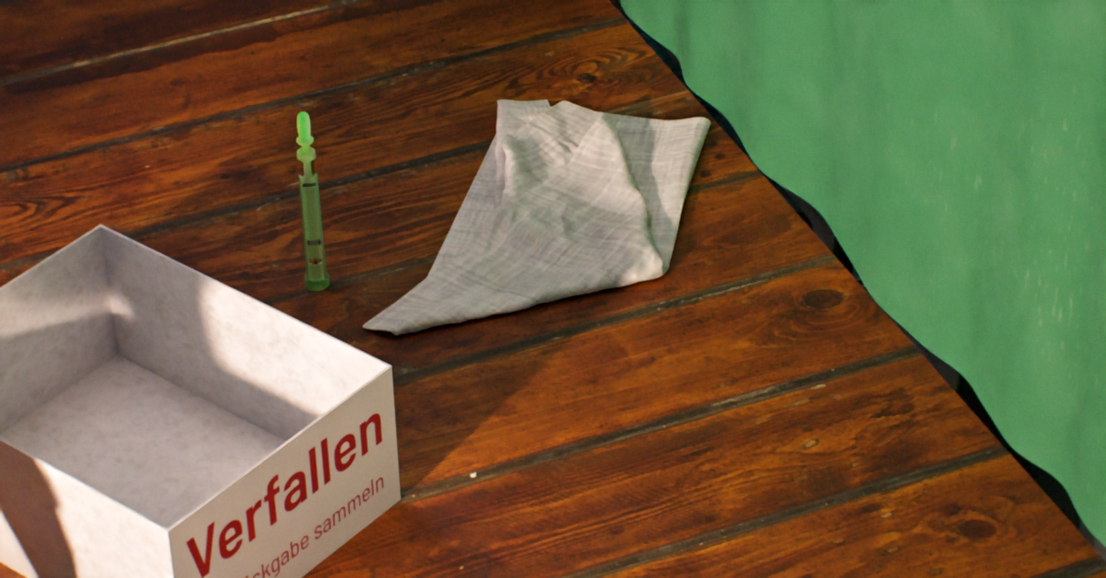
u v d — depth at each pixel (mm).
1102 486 1886
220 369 2014
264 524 1843
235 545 1826
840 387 2042
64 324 2030
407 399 2041
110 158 2288
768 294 2129
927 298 2052
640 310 2117
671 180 2237
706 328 2099
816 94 2159
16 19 2456
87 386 2058
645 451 1991
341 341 2095
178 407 2037
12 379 2008
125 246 2015
